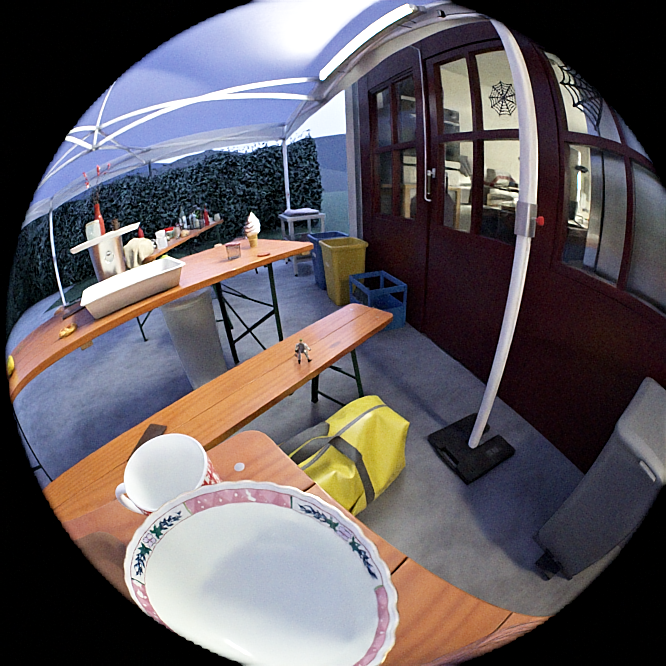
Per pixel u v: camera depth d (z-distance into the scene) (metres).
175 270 0.877
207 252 1.421
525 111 0.519
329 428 0.920
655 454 0.314
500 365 0.922
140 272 0.984
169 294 0.851
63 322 0.725
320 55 1.365
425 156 1.528
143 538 0.111
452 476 1.058
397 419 0.953
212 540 0.153
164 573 0.109
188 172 5.557
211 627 0.095
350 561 0.136
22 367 0.436
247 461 0.303
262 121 3.113
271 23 0.850
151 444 0.209
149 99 1.693
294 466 0.299
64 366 1.777
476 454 1.100
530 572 0.604
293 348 1.096
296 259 3.358
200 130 2.843
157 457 0.216
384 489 0.972
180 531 0.136
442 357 1.832
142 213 5.301
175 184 5.487
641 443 0.370
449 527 0.856
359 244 2.359
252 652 0.082
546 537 0.659
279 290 3.045
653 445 0.340
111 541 0.155
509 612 0.124
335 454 0.867
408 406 1.454
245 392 0.870
